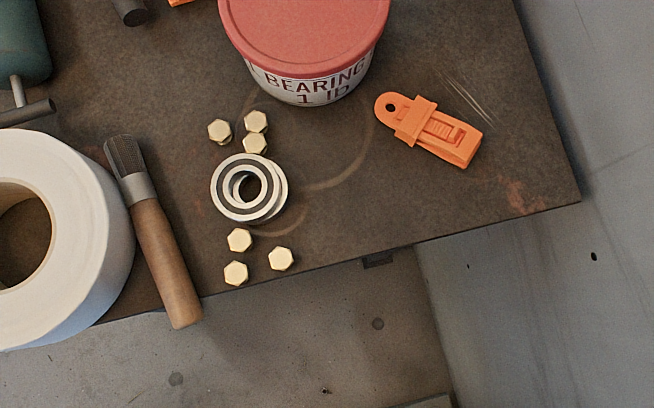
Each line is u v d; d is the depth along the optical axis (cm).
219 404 124.4
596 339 48.9
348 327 127.3
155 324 128.1
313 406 124.0
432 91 43.1
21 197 40.9
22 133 37.2
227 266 39.3
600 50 37.8
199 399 124.6
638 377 43.5
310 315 128.0
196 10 44.7
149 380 125.6
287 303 128.6
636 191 37.7
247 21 35.6
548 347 60.8
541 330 61.6
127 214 39.9
